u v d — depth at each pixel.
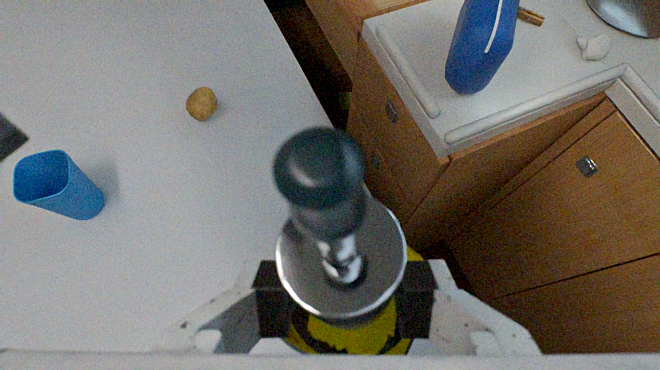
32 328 0.455
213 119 0.586
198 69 0.622
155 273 0.490
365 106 0.671
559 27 0.562
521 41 0.546
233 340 0.097
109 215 0.517
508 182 0.850
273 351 0.463
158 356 0.069
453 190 0.673
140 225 0.514
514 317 1.043
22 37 0.628
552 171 0.715
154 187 0.537
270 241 0.516
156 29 0.650
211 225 0.520
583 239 0.705
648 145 0.532
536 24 0.557
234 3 0.685
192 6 0.676
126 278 0.486
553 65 0.531
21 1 0.659
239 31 0.659
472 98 0.499
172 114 0.585
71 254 0.493
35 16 0.647
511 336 0.082
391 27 0.540
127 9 0.665
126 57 0.623
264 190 0.545
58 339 0.453
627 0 0.568
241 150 0.568
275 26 0.668
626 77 0.518
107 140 0.561
